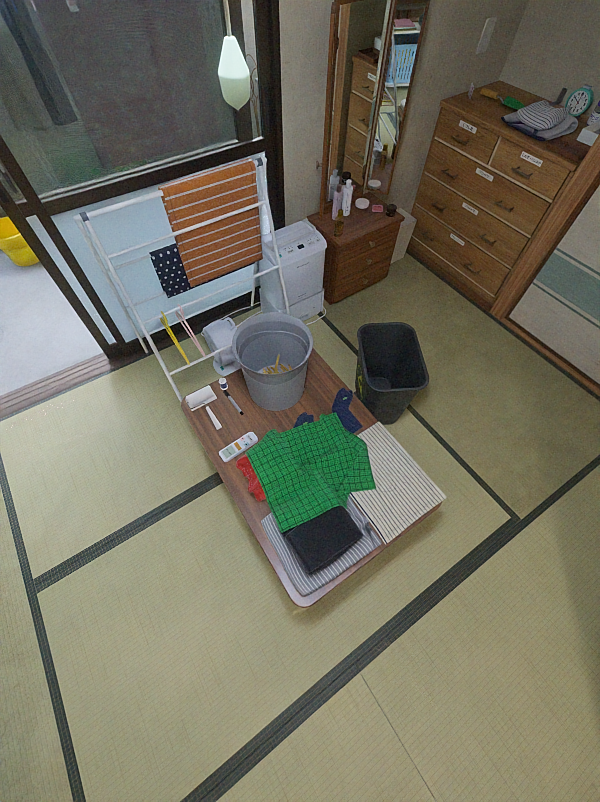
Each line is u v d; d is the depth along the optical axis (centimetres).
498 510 160.8
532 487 166.4
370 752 119.8
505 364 203.2
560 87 188.4
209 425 142.5
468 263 225.7
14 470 169.3
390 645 134.7
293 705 125.7
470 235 215.8
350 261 201.4
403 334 170.9
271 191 180.4
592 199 159.6
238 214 139.3
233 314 222.0
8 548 151.7
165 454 173.7
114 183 141.2
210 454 136.1
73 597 142.4
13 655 133.0
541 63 190.4
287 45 139.0
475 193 201.7
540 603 142.3
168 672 130.3
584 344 190.2
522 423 183.7
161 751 119.8
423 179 224.9
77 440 177.4
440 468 170.8
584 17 170.9
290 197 186.3
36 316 220.1
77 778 116.7
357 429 141.2
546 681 129.9
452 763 118.8
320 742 121.0
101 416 184.4
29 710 125.1
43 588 144.0
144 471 169.2
